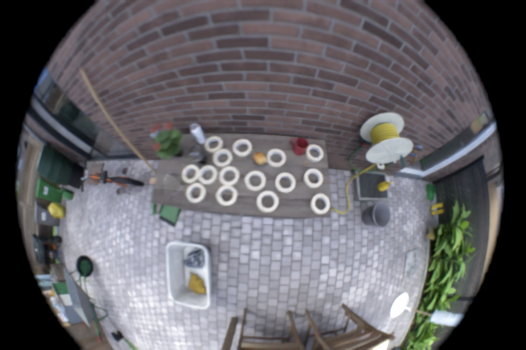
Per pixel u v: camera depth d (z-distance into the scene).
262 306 1.152
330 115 0.796
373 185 1.438
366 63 0.407
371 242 1.316
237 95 0.719
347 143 1.053
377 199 1.384
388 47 0.279
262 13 0.295
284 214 0.856
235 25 0.345
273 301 1.170
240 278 1.243
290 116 0.857
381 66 0.386
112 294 1.016
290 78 0.590
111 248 1.240
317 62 0.481
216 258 1.297
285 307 1.145
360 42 0.322
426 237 1.169
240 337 0.708
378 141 0.708
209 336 1.005
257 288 1.214
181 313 1.082
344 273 1.237
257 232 1.376
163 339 0.903
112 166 1.584
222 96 0.724
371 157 0.796
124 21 0.158
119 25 0.161
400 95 0.484
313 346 0.681
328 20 0.279
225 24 0.337
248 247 1.333
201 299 1.049
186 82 0.608
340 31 0.309
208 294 0.968
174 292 0.998
